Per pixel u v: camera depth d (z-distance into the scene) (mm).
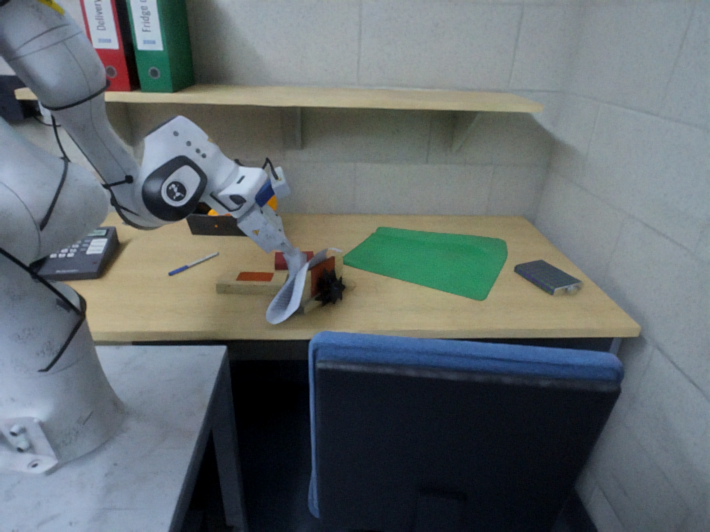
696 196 884
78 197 571
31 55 603
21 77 630
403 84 1328
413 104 1125
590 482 1230
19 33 591
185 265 1120
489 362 608
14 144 523
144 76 1074
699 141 878
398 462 694
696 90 885
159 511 575
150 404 736
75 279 1052
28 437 614
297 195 1465
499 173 1470
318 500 825
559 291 1059
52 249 562
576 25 1282
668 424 954
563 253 1372
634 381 1058
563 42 1300
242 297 1016
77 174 585
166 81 1081
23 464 618
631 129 1071
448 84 1335
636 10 1055
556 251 1290
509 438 644
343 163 1425
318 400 637
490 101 1160
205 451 1517
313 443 736
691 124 897
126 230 1320
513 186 1493
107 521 561
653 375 998
